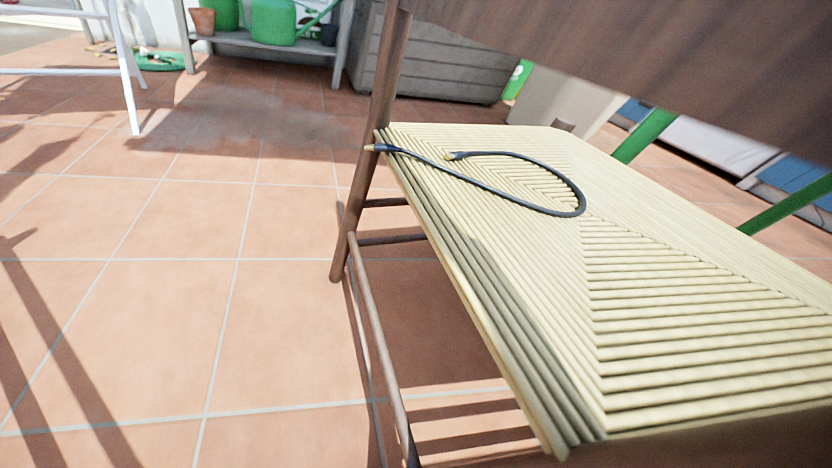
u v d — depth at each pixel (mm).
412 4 246
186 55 1526
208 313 559
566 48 109
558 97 1345
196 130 1113
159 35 1877
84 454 386
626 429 144
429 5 211
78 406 424
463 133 402
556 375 154
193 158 963
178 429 419
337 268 611
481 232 240
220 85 1526
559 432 138
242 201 828
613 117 2000
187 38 1472
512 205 278
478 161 345
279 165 1002
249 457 406
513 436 470
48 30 1871
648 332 183
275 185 909
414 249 773
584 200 300
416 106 1700
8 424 398
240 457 405
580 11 104
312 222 800
